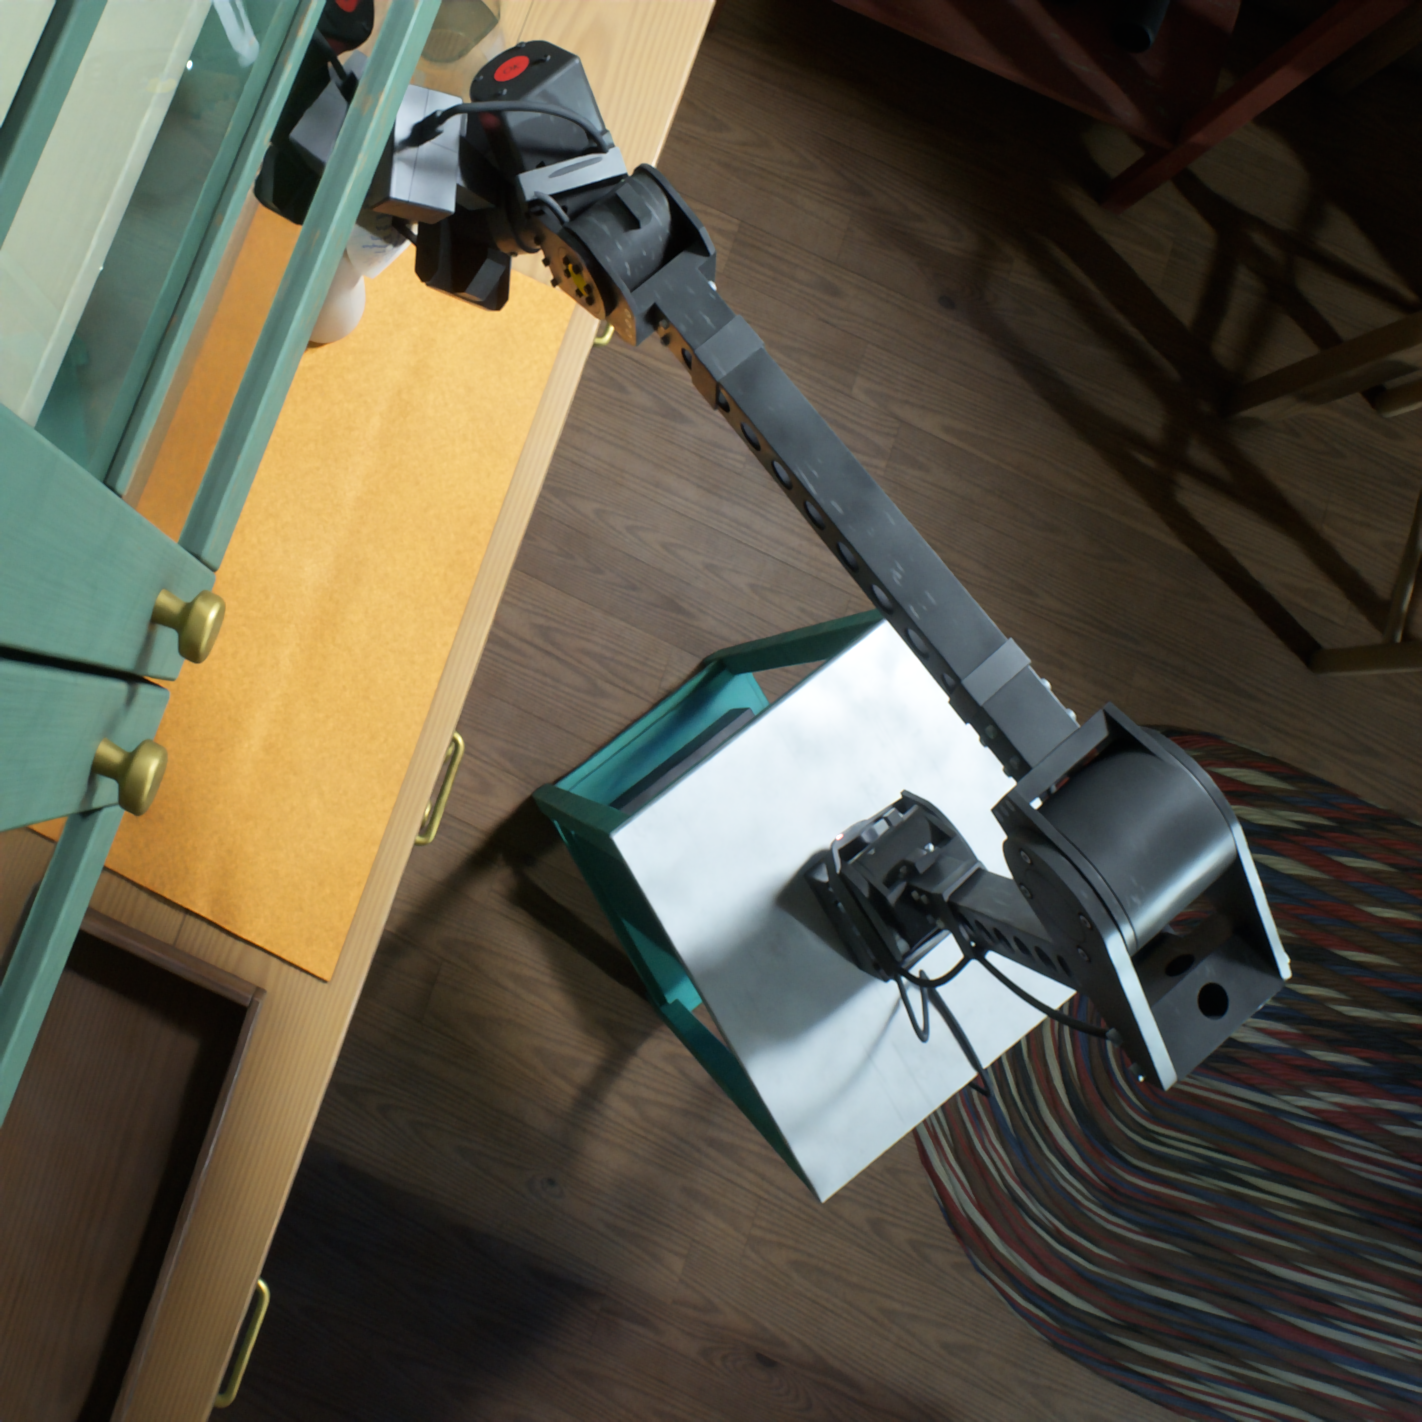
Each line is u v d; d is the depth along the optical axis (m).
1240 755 1.997
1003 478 2.068
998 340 2.102
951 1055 1.167
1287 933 1.958
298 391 1.208
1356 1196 1.903
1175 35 1.946
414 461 1.196
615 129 1.249
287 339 0.736
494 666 2.026
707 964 1.179
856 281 2.117
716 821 1.198
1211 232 2.128
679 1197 1.911
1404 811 1.990
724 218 2.133
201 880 1.142
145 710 0.705
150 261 0.784
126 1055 1.119
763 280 2.118
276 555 1.184
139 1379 1.087
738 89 2.166
